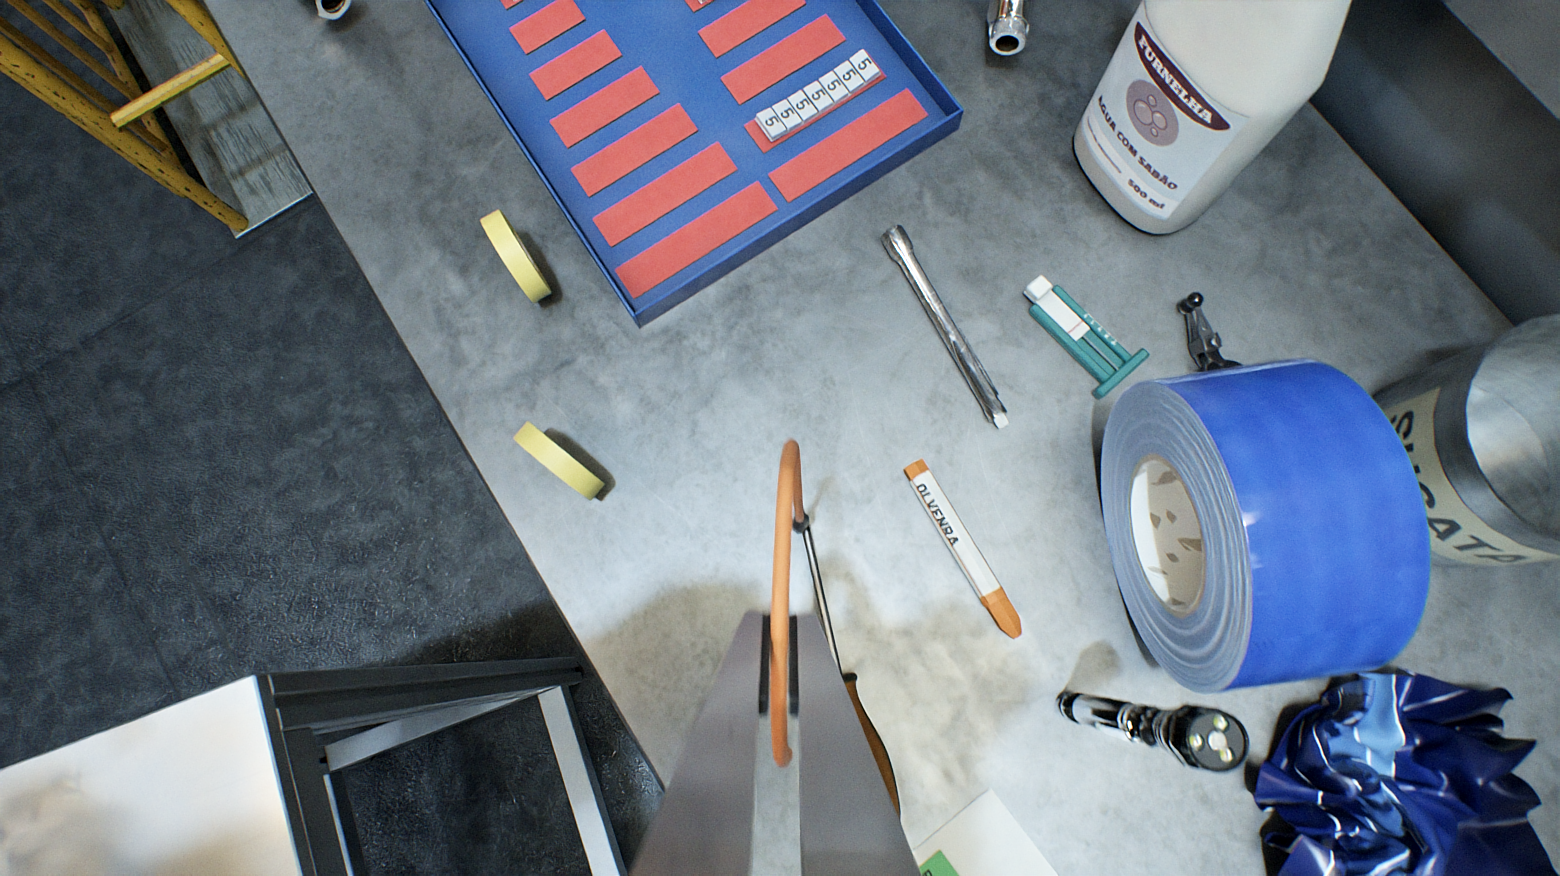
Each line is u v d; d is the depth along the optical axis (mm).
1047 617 466
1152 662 458
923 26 542
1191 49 388
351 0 568
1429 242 496
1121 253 505
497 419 504
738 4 550
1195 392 363
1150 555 432
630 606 479
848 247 515
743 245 497
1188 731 290
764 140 529
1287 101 383
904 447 488
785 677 202
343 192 540
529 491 495
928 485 470
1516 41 398
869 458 488
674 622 475
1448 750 419
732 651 190
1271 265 499
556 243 525
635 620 477
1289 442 336
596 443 498
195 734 553
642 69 543
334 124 550
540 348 512
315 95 555
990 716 457
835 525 482
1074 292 502
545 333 514
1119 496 445
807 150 526
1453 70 446
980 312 502
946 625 468
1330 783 412
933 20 542
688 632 474
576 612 479
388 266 528
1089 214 511
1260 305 494
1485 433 471
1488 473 467
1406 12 450
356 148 546
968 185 519
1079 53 532
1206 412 350
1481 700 440
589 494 460
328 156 545
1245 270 499
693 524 486
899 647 466
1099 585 468
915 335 501
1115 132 464
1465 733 420
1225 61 378
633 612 478
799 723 169
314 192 543
